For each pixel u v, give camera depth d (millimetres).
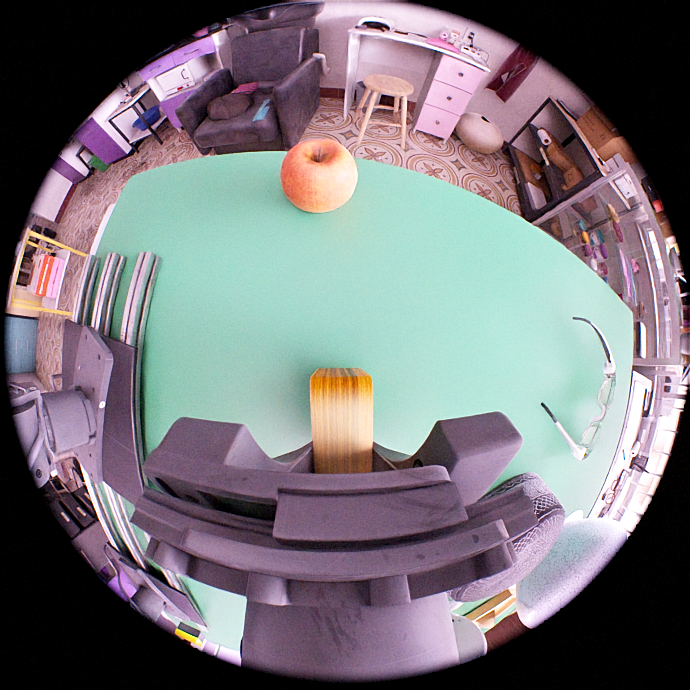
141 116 575
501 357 180
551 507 117
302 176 125
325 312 172
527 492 148
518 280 186
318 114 1078
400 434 172
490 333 180
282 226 173
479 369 178
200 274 167
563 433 156
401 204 180
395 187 181
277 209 173
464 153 1132
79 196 897
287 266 172
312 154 126
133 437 131
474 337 179
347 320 173
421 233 180
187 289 166
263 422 166
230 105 526
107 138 548
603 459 194
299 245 173
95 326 139
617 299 207
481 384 178
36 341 789
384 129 1099
